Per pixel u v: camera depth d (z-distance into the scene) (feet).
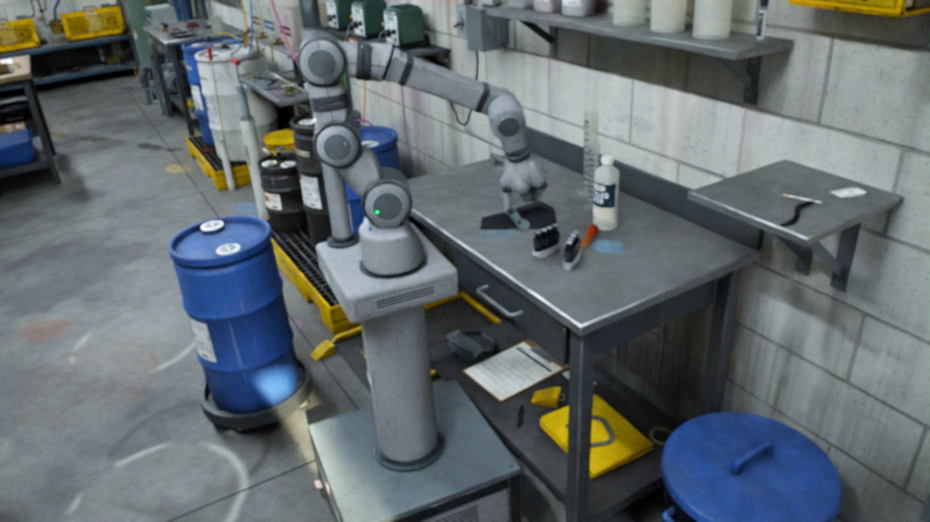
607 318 5.020
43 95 26.549
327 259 5.849
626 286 5.348
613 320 5.065
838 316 5.413
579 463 5.684
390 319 5.626
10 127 17.713
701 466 5.522
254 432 8.389
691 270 5.512
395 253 5.420
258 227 8.078
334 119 5.000
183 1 21.712
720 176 6.064
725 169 5.993
